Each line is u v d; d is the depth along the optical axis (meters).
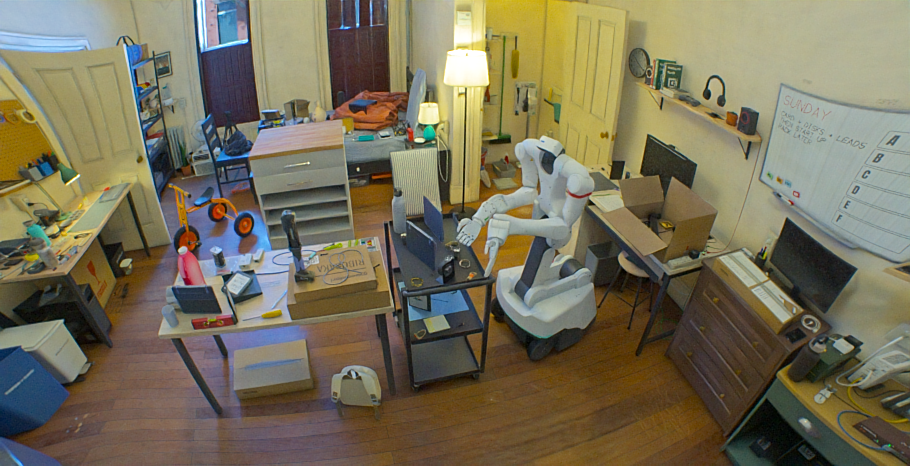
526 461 1.973
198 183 4.754
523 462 1.969
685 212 2.419
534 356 2.529
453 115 3.824
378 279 1.952
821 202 1.618
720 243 2.393
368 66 5.521
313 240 3.625
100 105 2.686
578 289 2.598
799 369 1.358
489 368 2.536
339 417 2.193
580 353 2.624
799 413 1.340
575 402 2.293
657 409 2.189
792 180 1.801
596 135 3.538
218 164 4.196
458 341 2.589
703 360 2.169
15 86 2.365
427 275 2.060
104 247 3.161
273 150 3.103
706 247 2.352
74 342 2.109
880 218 1.367
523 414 2.239
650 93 2.816
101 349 2.341
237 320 1.787
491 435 2.123
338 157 3.246
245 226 3.684
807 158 1.670
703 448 1.886
